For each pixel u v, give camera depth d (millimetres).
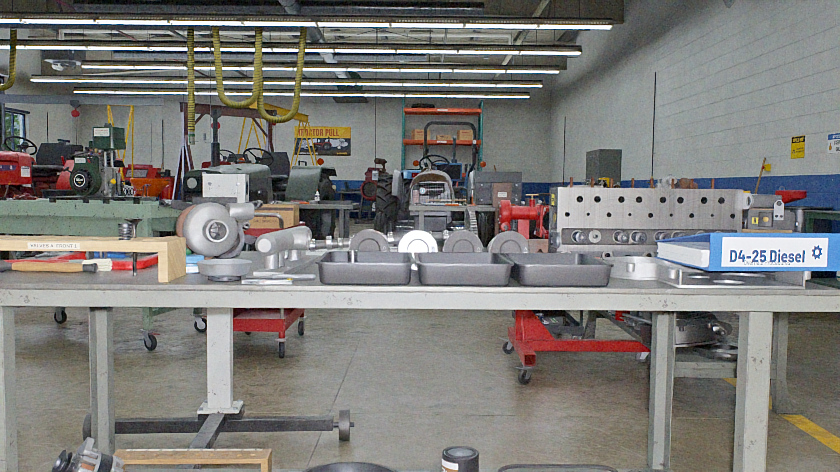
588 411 3509
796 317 6180
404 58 17877
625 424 3322
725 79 10071
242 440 3056
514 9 15312
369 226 19197
